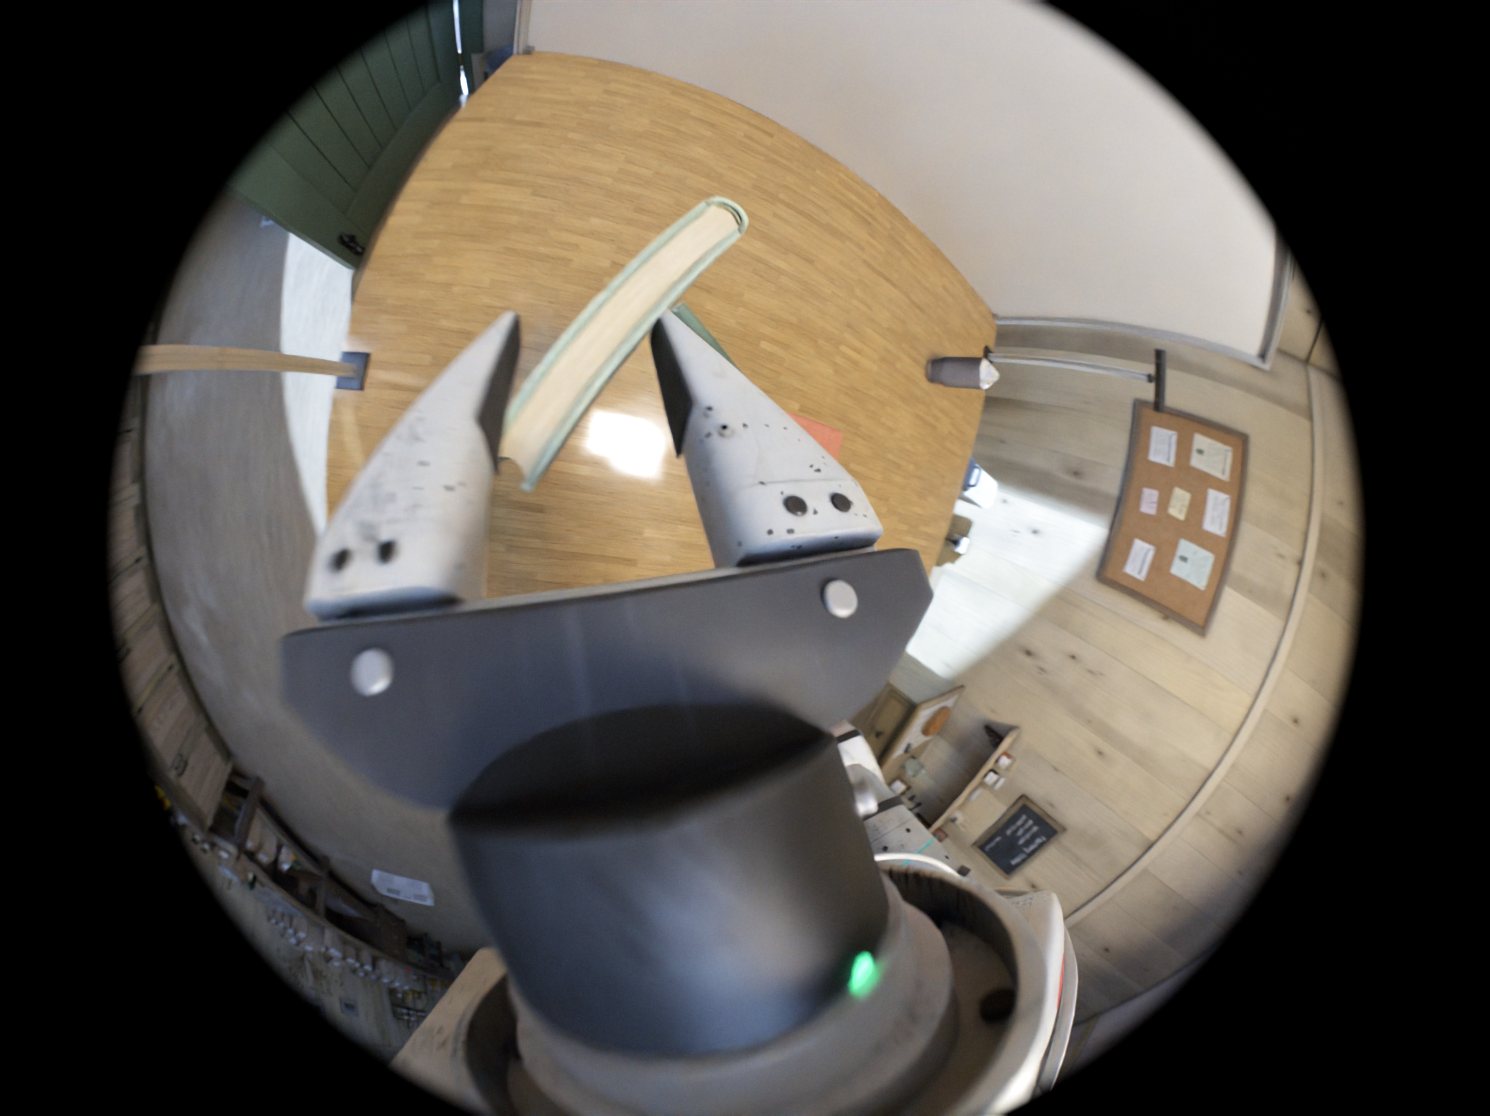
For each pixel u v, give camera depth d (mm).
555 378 94
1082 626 1057
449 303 338
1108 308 457
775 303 564
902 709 1364
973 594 1586
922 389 795
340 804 936
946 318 754
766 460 70
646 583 58
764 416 79
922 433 846
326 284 439
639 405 537
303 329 454
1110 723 827
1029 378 1316
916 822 349
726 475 68
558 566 568
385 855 1167
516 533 517
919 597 59
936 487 948
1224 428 409
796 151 432
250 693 539
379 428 350
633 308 97
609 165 339
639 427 551
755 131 385
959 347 811
